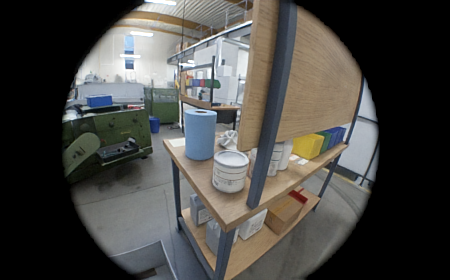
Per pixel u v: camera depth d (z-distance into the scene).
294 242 1.132
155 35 12.159
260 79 0.288
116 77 11.709
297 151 0.827
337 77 0.541
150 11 8.464
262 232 1.025
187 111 0.648
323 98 0.513
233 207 0.426
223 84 4.635
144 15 8.339
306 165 0.715
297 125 0.455
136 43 11.550
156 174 1.925
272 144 0.348
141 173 1.908
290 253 1.037
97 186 1.544
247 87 0.285
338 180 2.089
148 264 0.808
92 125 1.394
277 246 1.101
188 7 8.264
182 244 1.072
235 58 5.661
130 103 3.440
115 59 11.095
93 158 1.639
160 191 1.625
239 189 0.495
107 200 1.378
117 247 0.943
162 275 0.821
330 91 0.536
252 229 0.944
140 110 2.030
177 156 0.700
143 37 11.664
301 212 1.223
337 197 1.702
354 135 1.993
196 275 0.861
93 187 1.514
